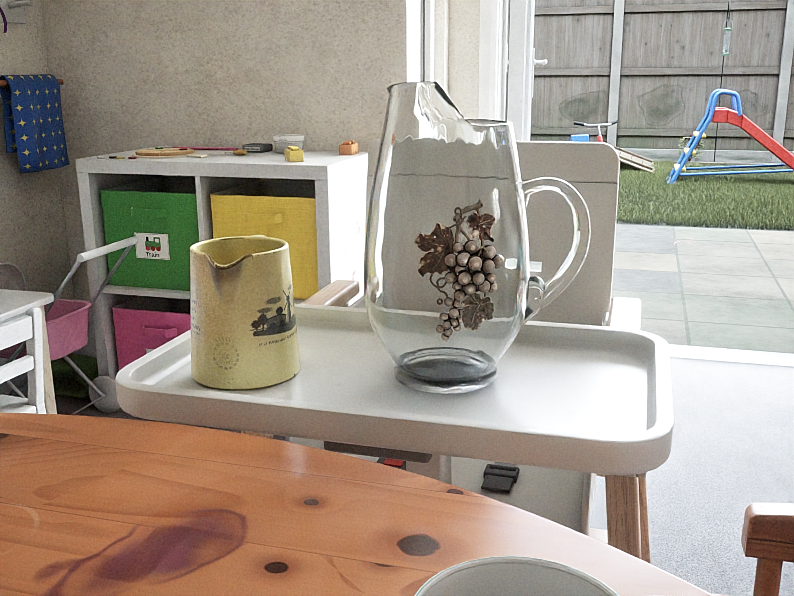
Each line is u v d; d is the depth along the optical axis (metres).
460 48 2.950
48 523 0.474
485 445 0.594
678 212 6.091
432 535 0.459
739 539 1.852
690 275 4.226
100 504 0.494
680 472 2.162
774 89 8.804
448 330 0.656
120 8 2.680
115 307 2.534
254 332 0.708
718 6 8.734
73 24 2.741
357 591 0.410
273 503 0.494
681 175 7.430
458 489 0.509
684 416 2.510
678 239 5.125
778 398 2.642
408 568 0.429
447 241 0.643
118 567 0.430
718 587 1.681
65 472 0.534
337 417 0.622
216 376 0.716
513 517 0.477
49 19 2.761
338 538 0.457
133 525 0.471
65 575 0.424
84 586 0.416
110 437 0.585
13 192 2.691
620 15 8.994
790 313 3.557
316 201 2.215
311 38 2.528
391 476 0.526
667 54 9.008
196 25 2.622
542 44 9.342
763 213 5.726
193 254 0.709
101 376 2.538
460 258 0.635
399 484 0.516
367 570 0.427
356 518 0.477
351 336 0.860
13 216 2.698
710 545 1.830
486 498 0.498
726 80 8.911
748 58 8.799
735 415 2.514
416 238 0.649
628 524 0.789
